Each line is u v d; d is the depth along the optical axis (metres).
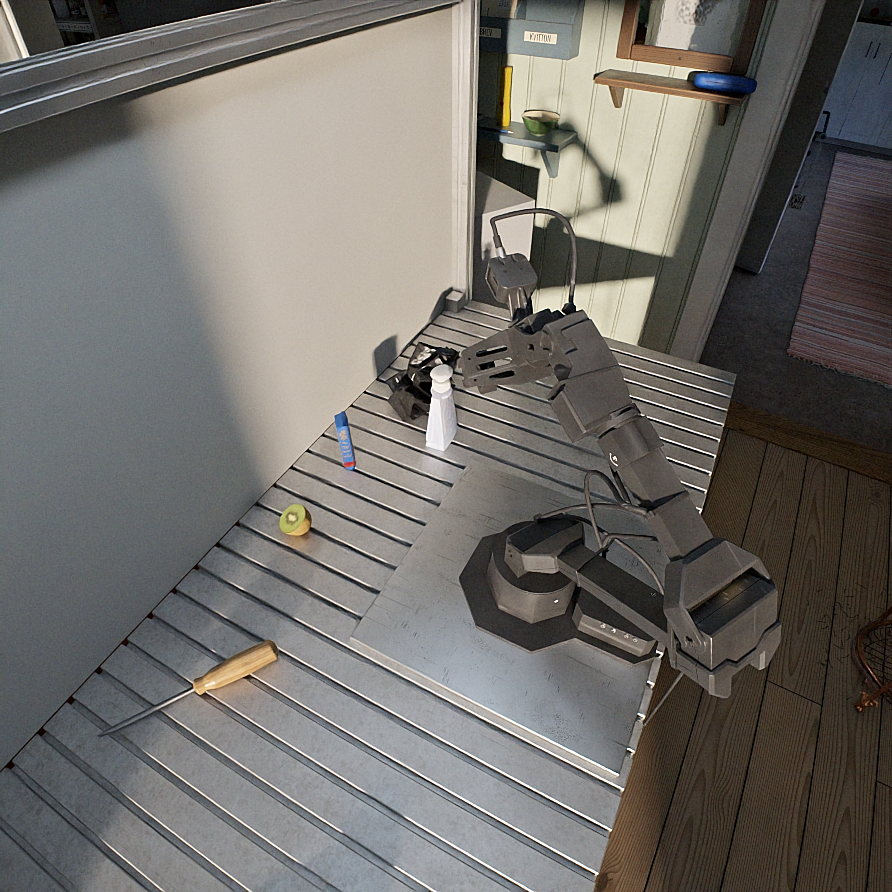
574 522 0.772
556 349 0.542
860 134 4.502
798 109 2.468
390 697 0.757
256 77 0.692
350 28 0.805
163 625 0.841
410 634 0.809
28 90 0.452
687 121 1.600
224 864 0.619
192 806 0.661
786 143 2.575
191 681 0.770
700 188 1.696
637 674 0.766
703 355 2.485
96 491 0.688
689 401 1.194
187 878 0.609
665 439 1.105
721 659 0.480
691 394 1.200
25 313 0.543
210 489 0.877
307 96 0.779
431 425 1.049
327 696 0.757
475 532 0.936
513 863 0.622
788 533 1.805
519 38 1.610
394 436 1.111
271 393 0.934
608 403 0.521
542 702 0.741
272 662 0.790
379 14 0.792
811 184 3.976
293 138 0.784
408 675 0.778
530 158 1.907
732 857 1.188
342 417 0.980
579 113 1.736
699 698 1.439
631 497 1.001
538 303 2.259
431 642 0.801
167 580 0.855
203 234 0.705
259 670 0.782
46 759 0.693
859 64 4.218
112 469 0.700
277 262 0.843
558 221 1.999
